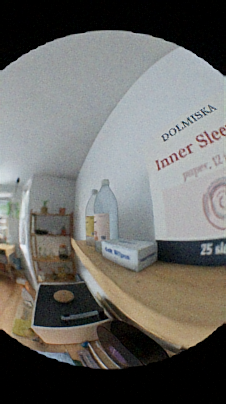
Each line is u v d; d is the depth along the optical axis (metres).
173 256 0.144
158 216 0.195
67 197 1.734
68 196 1.748
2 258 1.114
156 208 0.202
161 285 0.085
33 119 0.500
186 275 0.085
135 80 0.303
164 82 0.153
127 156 0.402
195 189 0.124
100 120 0.697
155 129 0.257
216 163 0.083
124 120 0.435
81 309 0.228
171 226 0.163
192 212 0.127
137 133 0.343
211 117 0.062
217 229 0.080
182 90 0.112
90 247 0.344
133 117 0.363
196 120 0.096
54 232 1.271
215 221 0.086
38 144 0.832
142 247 0.161
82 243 0.412
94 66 0.192
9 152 0.744
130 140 0.386
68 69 0.174
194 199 0.125
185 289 0.058
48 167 1.346
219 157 0.075
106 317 0.191
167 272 0.115
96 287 0.612
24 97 0.242
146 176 0.302
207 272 0.064
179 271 0.104
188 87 0.085
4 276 0.795
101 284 0.116
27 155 0.945
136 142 0.349
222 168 0.074
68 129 0.748
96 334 0.119
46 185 1.573
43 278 0.953
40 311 0.137
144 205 0.303
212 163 0.090
